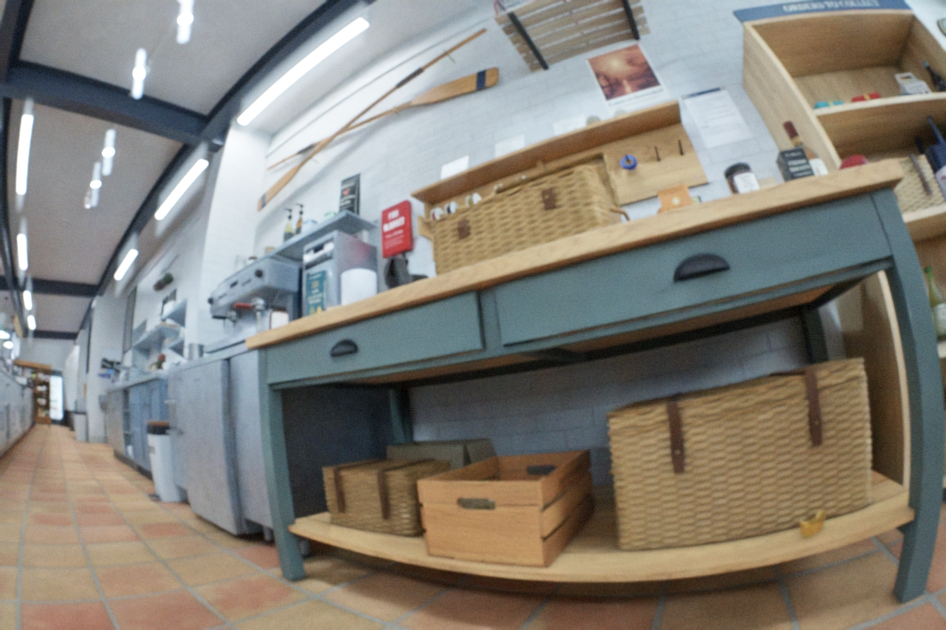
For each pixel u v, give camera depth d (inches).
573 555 27.93
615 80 60.26
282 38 79.74
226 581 34.61
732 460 23.91
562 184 33.12
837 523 16.87
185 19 56.83
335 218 75.01
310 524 42.04
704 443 25.49
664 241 24.97
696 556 21.73
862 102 26.35
